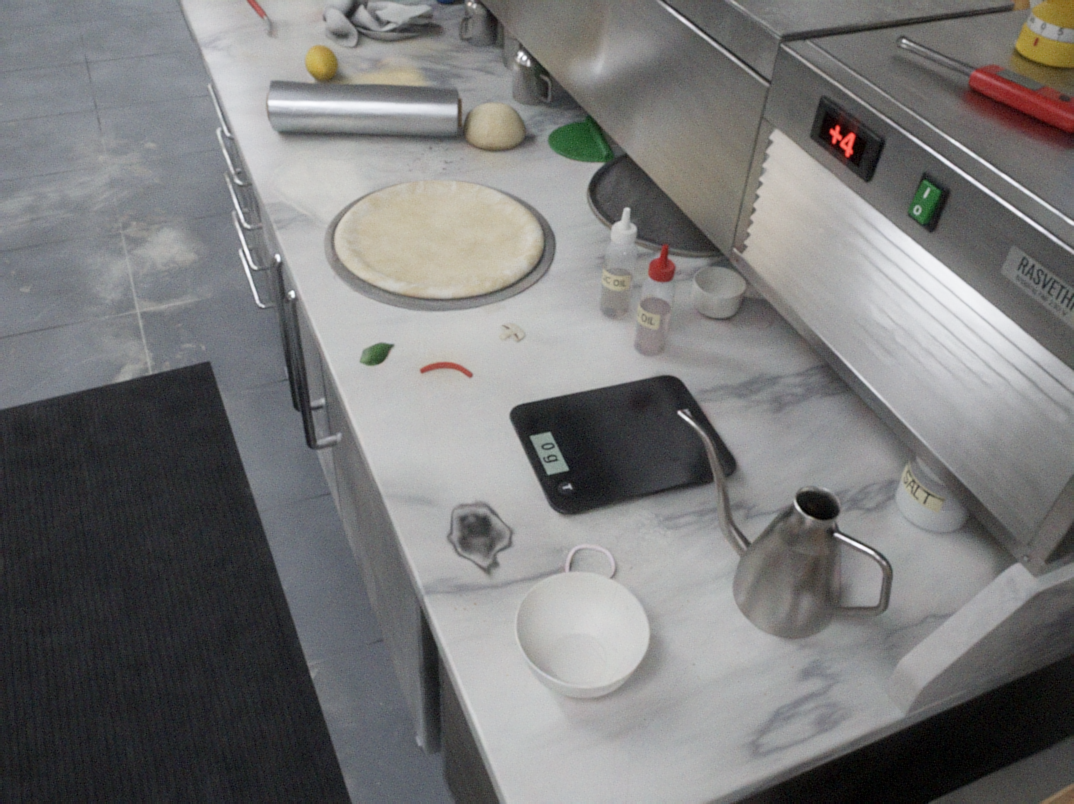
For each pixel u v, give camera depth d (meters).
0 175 3.071
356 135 1.590
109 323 2.563
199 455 2.226
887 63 0.911
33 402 2.330
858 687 0.883
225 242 2.865
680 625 0.922
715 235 1.126
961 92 0.872
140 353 2.482
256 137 1.568
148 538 2.045
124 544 2.032
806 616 0.892
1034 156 0.789
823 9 0.991
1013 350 0.763
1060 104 0.819
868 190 0.868
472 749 1.236
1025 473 0.779
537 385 1.162
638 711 0.854
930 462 0.877
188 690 1.793
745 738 0.840
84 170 3.119
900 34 0.965
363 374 1.160
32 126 3.310
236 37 1.847
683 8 1.083
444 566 0.958
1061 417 0.734
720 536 1.005
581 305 1.283
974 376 0.810
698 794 0.801
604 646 0.893
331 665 1.853
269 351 2.514
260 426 2.313
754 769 0.820
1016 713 1.014
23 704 1.756
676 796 0.799
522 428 1.081
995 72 0.860
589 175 1.535
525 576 0.954
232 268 2.771
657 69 1.158
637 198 1.470
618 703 0.858
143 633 1.876
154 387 2.385
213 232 2.899
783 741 0.840
